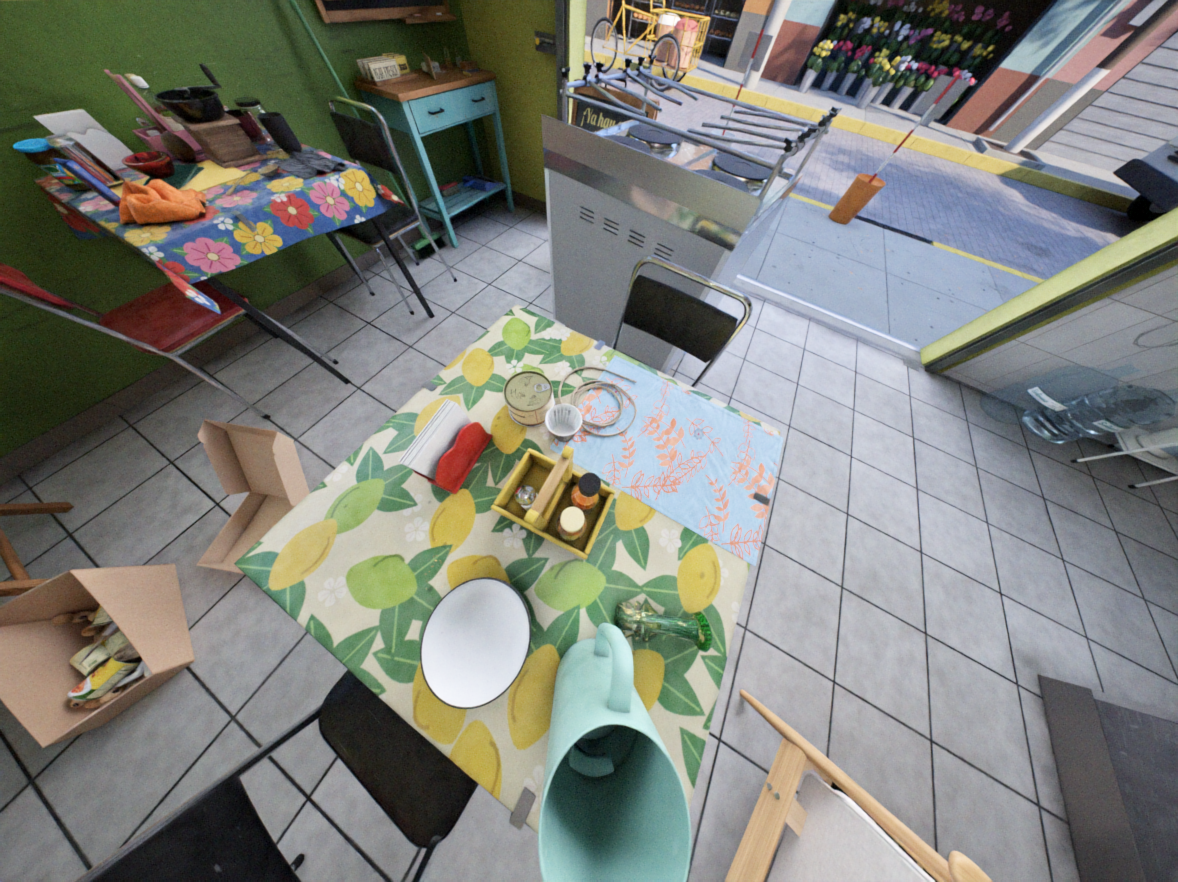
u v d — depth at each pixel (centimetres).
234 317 102.9
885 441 148.8
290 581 37.8
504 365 59.2
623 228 87.5
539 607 38.9
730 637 38.9
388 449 48.2
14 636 73.5
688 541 44.9
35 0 72.8
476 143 201.4
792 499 128.1
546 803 19.3
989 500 136.3
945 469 143.2
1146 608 116.2
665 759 20.9
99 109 87.1
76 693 72.5
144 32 87.2
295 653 87.9
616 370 60.8
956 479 140.8
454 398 54.3
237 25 100.6
